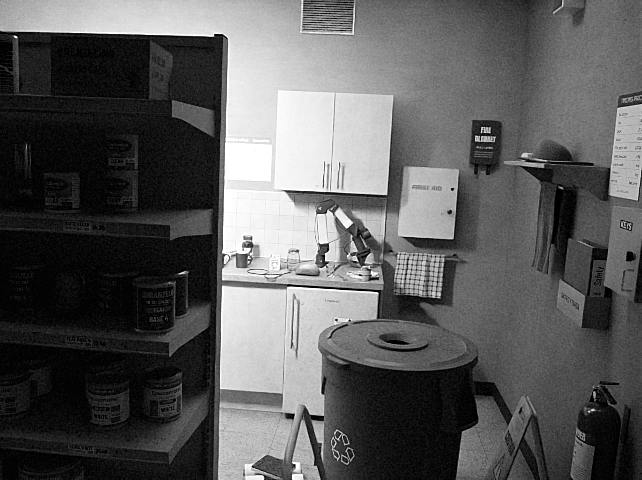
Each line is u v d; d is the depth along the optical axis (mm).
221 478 3029
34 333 1439
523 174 3780
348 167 3787
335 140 3769
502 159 4001
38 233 1848
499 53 3905
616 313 2300
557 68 3201
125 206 1566
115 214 1507
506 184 4023
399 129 4024
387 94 3997
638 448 2049
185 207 1739
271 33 3996
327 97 3734
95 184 1811
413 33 3927
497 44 3897
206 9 4005
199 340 1854
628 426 2136
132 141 1555
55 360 1905
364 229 3940
